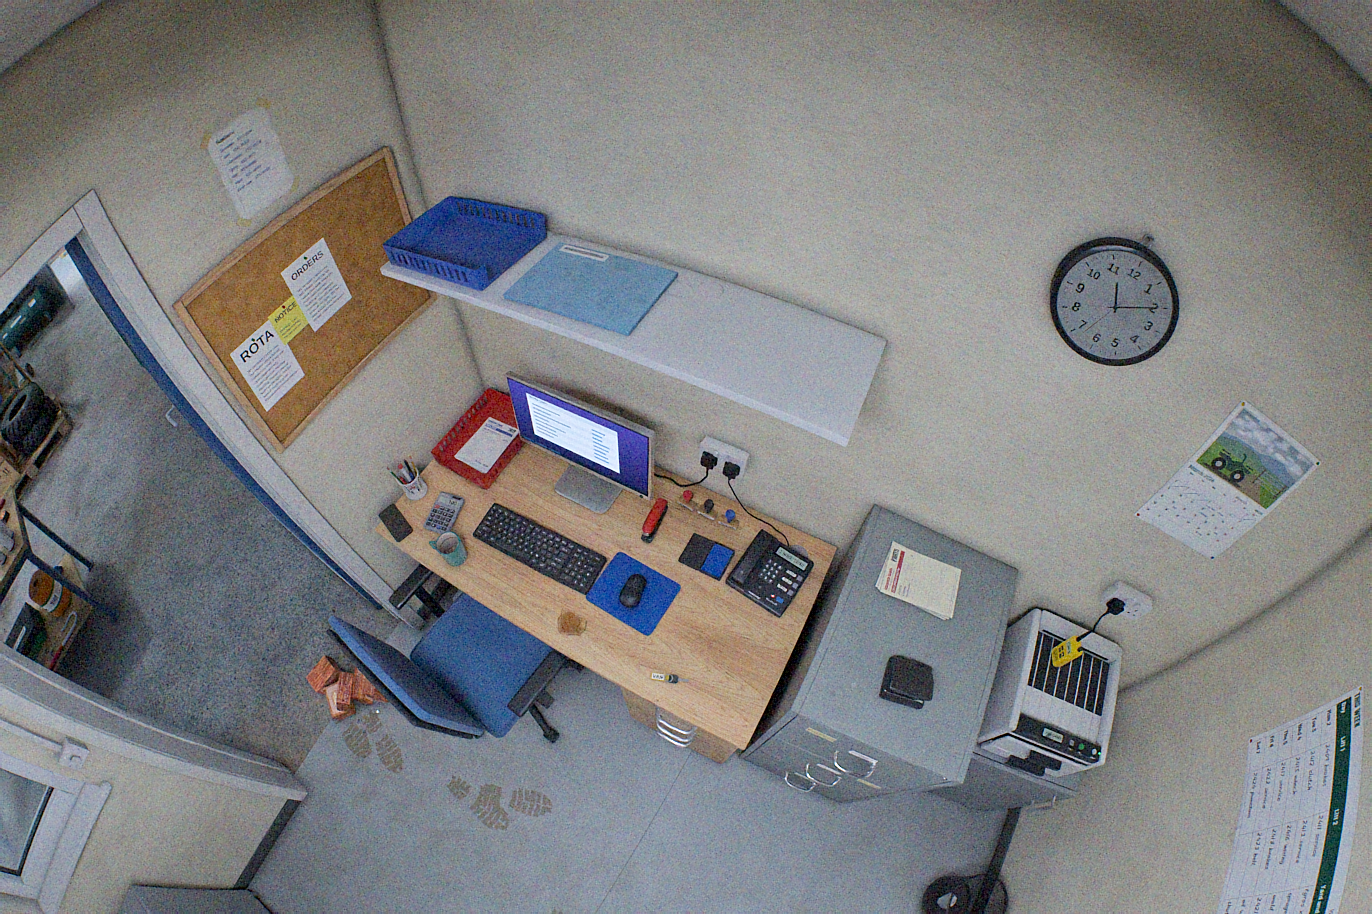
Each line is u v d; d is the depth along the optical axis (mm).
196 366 999
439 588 2373
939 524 1409
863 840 1805
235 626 2294
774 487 1678
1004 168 694
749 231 1059
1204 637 1073
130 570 2437
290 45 822
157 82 597
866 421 1286
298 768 1931
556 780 1982
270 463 1317
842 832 1831
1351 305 373
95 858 826
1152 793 1025
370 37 990
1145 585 1108
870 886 1693
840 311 1094
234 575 2457
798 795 1930
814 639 1454
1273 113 317
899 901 1642
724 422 1568
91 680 2006
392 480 1849
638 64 867
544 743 2067
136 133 618
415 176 1375
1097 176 605
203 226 877
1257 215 445
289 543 2574
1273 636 797
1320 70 196
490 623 1883
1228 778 746
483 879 1738
